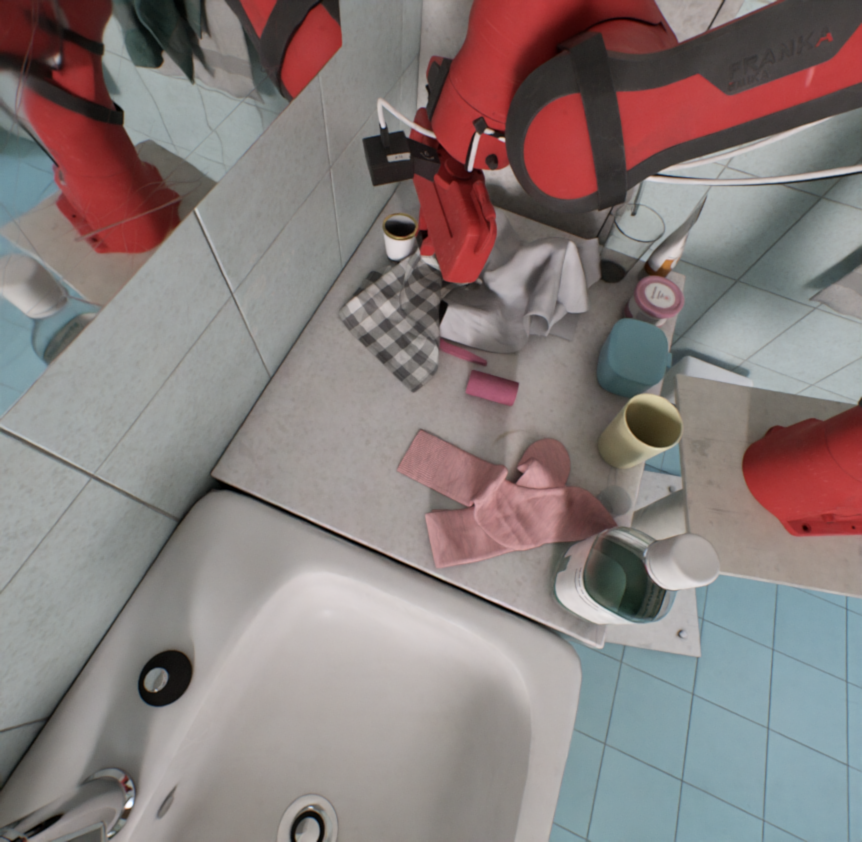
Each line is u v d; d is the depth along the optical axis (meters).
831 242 1.034
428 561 0.520
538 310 0.564
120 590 0.465
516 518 0.543
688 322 1.368
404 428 0.584
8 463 0.295
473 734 0.560
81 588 0.408
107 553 0.422
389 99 0.607
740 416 0.811
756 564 0.705
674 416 0.528
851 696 1.287
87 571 0.406
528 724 0.472
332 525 0.528
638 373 0.579
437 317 0.619
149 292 0.349
